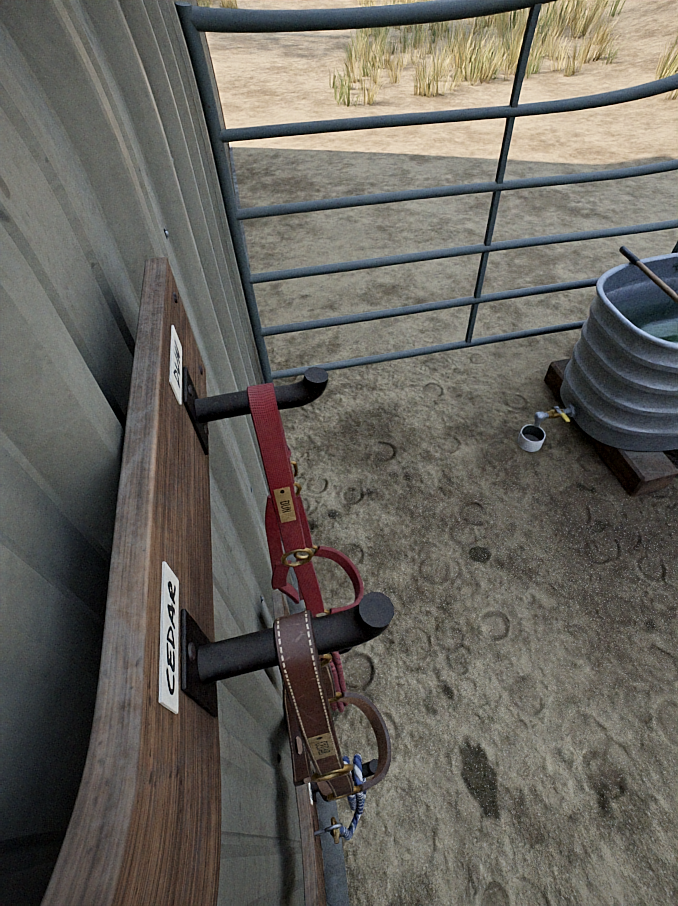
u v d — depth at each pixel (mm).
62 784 230
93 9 579
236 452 1068
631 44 7183
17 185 294
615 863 1374
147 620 219
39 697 219
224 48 7805
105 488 286
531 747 1522
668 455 2286
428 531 2026
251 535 927
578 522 2053
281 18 1318
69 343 243
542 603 1826
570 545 1983
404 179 4394
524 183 1830
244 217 1677
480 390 2583
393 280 3293
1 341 204
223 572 699
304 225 3820
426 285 3250
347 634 288
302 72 6953
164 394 328
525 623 1778
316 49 7846
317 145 4990
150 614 224
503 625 1774
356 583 760
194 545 333
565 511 2088
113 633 213
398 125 1576
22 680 210
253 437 1589
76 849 170
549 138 5101
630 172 1900
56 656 228
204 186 1285
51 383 229
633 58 6791
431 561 1938
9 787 202
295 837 920
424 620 1787
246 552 944
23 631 206
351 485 2182
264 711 732
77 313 329
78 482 269
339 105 5907
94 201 424
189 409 388
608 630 1758
